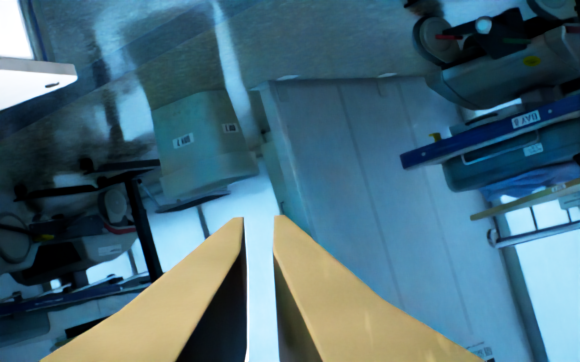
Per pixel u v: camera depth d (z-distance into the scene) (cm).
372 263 721.3
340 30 622.4
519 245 828.3
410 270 748.0
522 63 611.7
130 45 540.2
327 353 16.6
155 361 16.5
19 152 696.7
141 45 545.3
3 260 815.6
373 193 740.1
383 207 744.0
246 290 21.6
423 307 748.1
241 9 532.9
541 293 823.7
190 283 19.0
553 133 585.1
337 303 18.1
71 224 858.9
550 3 610.3
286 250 20.2
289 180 689.5
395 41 684.6
